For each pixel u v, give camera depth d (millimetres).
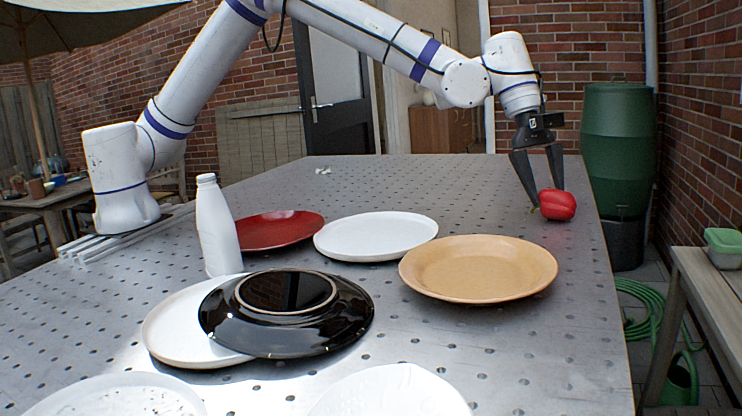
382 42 823
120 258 953
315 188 1445
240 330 537
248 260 879
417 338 560
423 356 521
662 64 2192
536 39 2457
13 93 4021
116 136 993
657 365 878
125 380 478
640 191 2068
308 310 569
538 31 2435
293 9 842
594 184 2182
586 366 455
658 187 2435
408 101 4548
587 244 787
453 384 463
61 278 853
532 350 503
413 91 4706
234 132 3473
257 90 3347
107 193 1014
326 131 2471
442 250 785
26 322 651
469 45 6959
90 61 4058
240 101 3444
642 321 1721
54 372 507
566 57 2422
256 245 935
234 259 764
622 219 2070
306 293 622
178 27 3450
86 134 968
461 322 586
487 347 522
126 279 827
